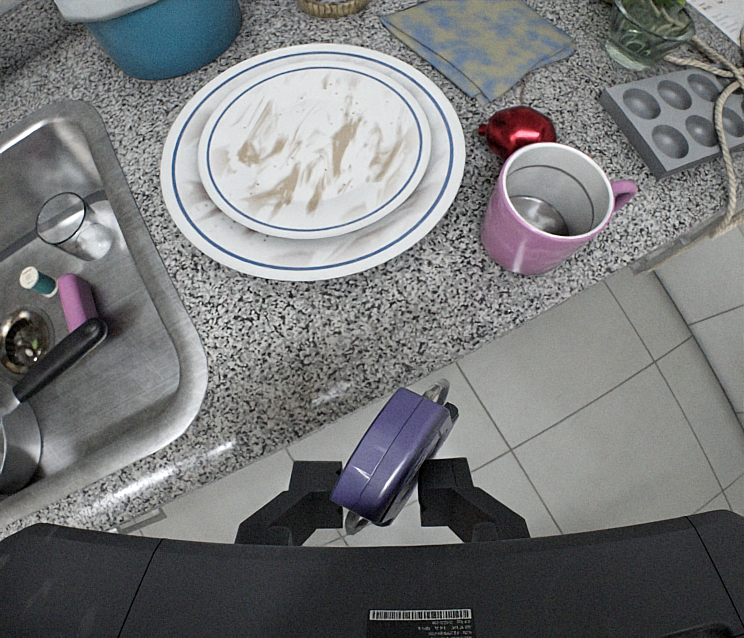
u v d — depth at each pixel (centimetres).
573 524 121.7
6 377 57.3
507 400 127.9
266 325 41.6
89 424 56.4
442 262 42.7
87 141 45.4
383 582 10.7
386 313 41.9
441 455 125.3
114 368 57.7
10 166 48.3
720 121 42.9
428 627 9.5
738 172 45.1
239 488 123.2
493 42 46.7
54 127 47.2
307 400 40.5
